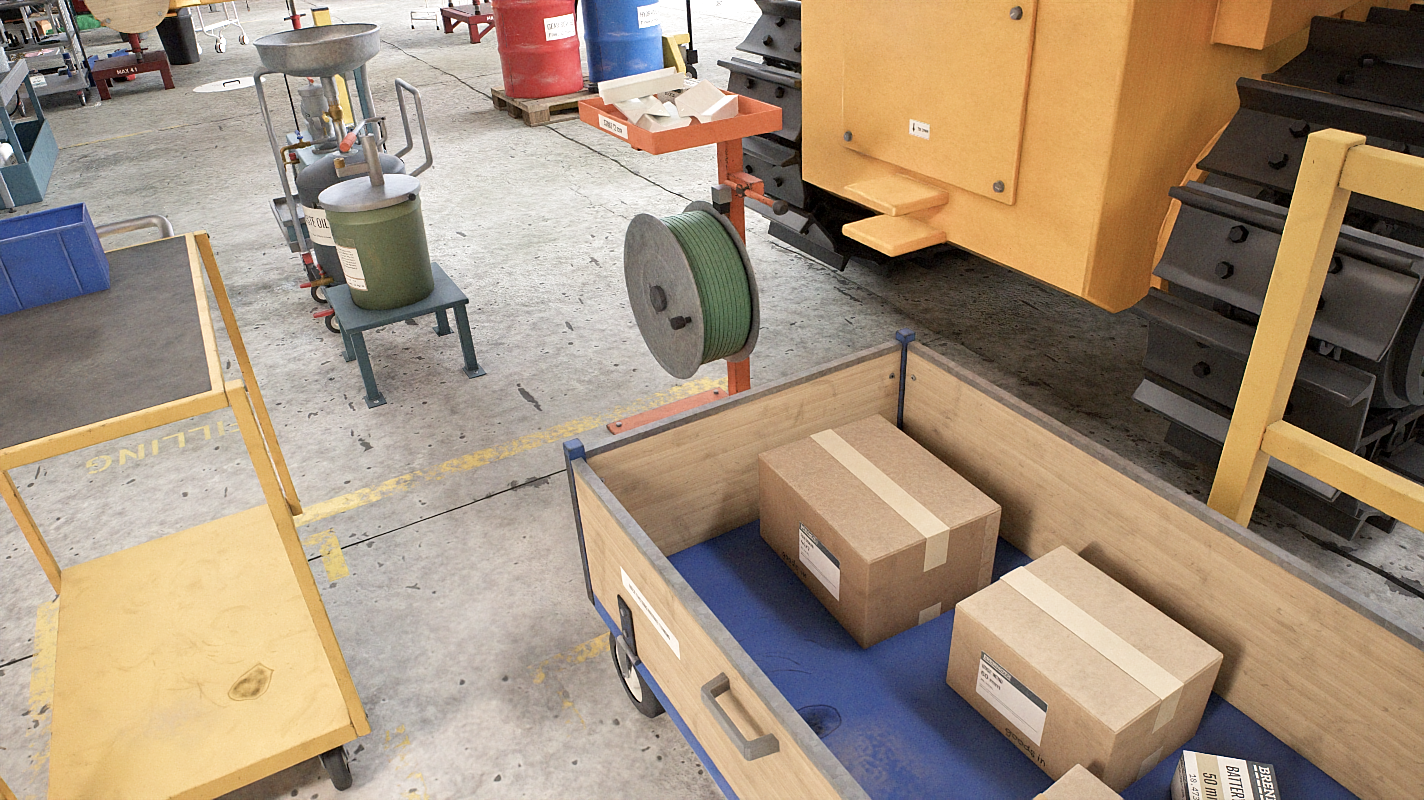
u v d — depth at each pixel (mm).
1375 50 1811
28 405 1219
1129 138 1937
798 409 1788
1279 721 1329
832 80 2665
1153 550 1452
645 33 6301
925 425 1888
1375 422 2176
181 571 1951
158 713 1607
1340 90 1759
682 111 2077
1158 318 1945
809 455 1704
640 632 1491
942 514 1537
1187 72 1944
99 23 11631
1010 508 1731
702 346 2259
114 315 1474
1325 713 1255
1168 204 2114
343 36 3293
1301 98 1745
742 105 2233
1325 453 1442
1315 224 1338
